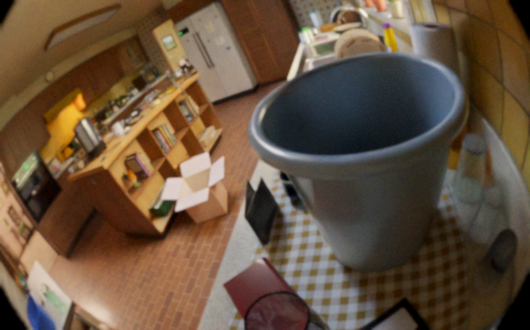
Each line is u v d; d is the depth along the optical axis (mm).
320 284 373
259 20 3658
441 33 332
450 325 184
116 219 2121
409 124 371
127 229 2180
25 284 779
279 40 3813
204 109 3020
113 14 2576
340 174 187
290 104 385
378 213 234
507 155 247
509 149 245
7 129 1647
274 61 4057
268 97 359
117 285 1758
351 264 348
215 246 1810
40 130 2495
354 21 1899
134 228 2107
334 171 189
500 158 280
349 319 297
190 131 2727
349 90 405
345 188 224
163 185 2408
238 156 2774
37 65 1940
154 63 5157
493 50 218
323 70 391
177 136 2589
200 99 3108
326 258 412
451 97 220
